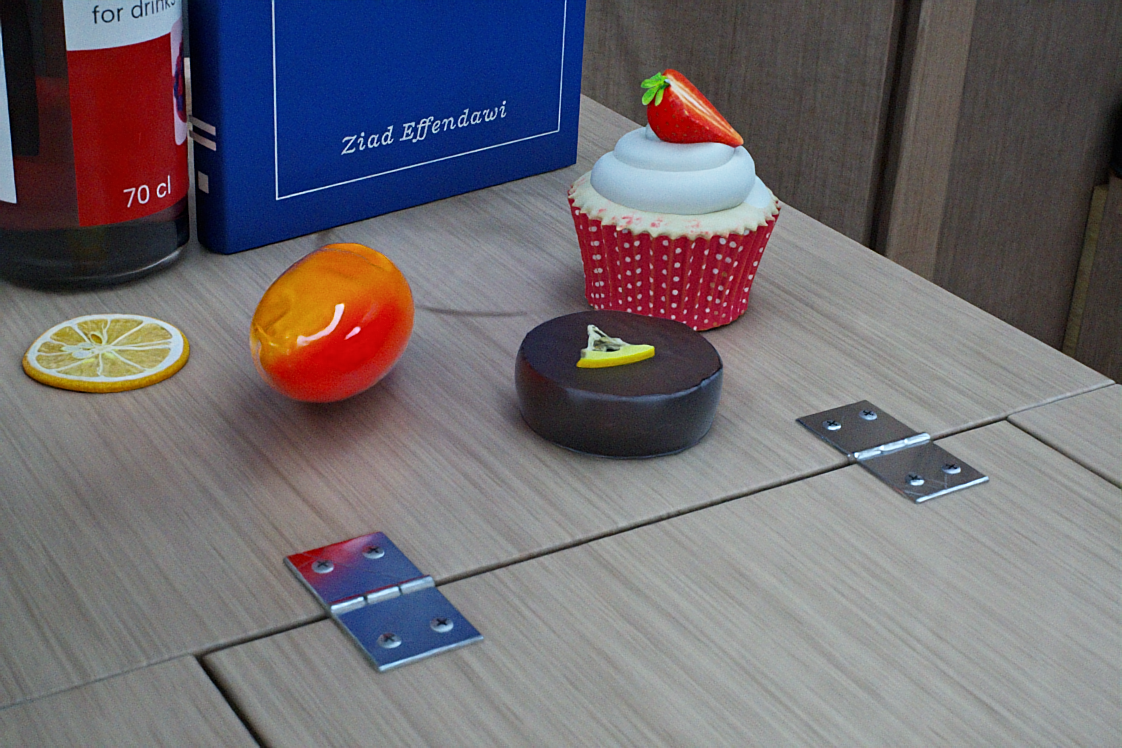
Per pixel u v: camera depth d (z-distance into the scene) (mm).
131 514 467
